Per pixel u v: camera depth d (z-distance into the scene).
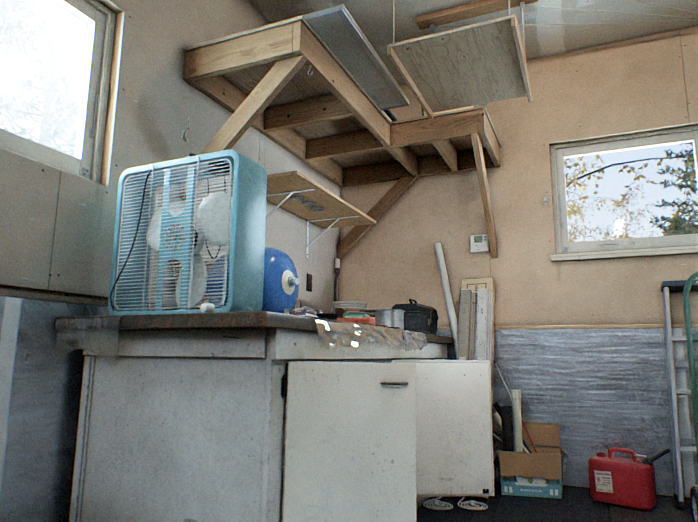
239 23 2.996
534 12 3.184
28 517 1.684
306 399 1.625
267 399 1.541
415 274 3.775
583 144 3.505
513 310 3.465
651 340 3.096
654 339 3.091
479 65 2.638
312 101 2.980
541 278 3.427
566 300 3.345
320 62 2.452
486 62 2.611
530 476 2.889
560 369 3.267
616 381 3.134
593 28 3.334
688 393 2.831
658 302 3.139
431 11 3.184
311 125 3.350
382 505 1.691
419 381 2.453
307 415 1.619
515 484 2.918
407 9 3.168
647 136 3.368
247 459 1.542
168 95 2.431
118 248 1.968
